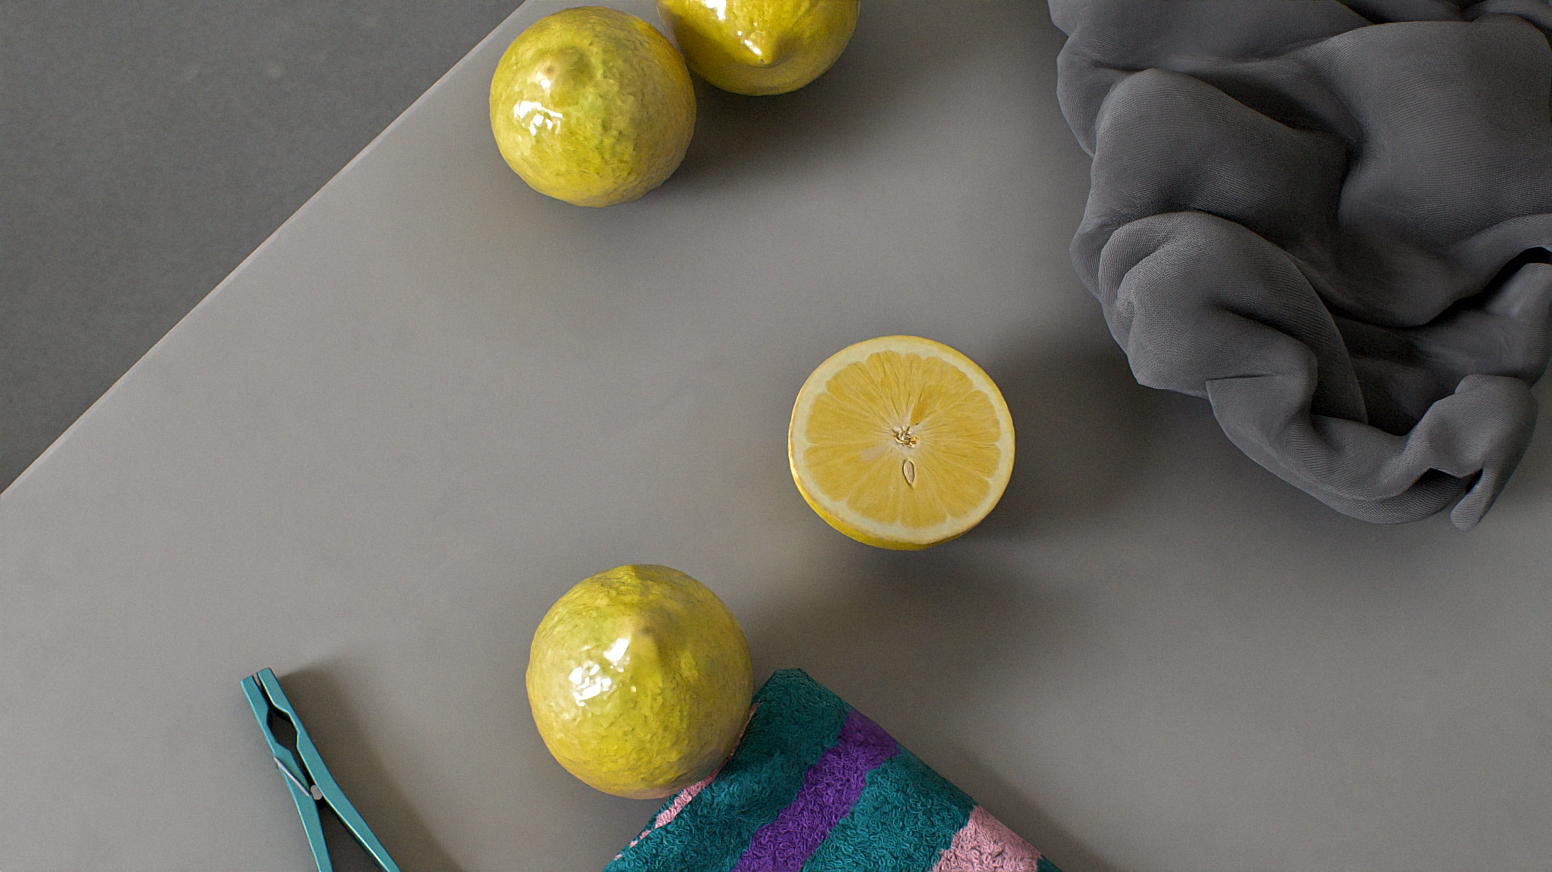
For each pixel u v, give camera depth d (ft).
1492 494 2.207
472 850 2.181
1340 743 2.288
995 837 2.178
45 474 2.291
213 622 2.246
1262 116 2.314
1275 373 2.230
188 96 5.882
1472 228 2.363
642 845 2.115
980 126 2.530
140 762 2.186
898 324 2.428
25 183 5.751
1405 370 2.353
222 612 2.251
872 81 2.541
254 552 2.277
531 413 2.358
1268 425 2.271
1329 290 2.340
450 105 2.488
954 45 2.568
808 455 2.239
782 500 2.343
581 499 2.326
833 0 2.361
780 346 2.408
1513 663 2.336
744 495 2.341
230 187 5.789
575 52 2.261
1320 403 2.299
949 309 2.440
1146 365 2.258
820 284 2.439
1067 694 2.287
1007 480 2.245
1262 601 2.341
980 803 2.237
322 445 2.326
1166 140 2.264
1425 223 2.351
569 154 2.274
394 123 2.477
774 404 2.382
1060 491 2.370
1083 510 2.364
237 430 2.325
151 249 5.706
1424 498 2.290
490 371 2.372
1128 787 2.255
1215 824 2.246
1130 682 2.297
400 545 2.292
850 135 2.512
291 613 2.256
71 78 5.878
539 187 2.333
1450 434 2.221
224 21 5.977
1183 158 2.274
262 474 2.309
